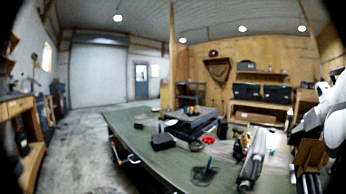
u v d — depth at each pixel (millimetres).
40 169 365
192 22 4162
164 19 3936
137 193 655
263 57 1904
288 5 1193
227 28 4290
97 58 3911
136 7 2863
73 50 3025
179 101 3353
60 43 2567
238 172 316
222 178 305
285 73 1439
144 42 5774
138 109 1426
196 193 256
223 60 2668
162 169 383
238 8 2576
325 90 83
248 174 214
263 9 2090
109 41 3907
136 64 5428
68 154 886
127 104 4644
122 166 914
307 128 152
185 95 3165
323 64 1319
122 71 4878
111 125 821
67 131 1488
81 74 3468
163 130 781
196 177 331
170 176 343
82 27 3109
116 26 3981
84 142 1296
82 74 3501
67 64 2950
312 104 1021
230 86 2639
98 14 2686
